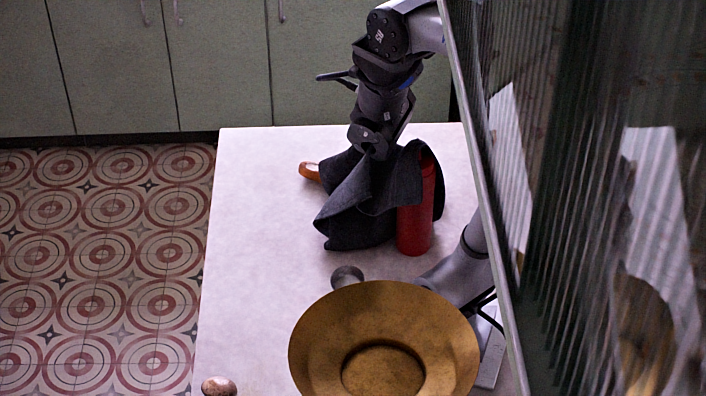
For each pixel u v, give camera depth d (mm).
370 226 1422
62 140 2990
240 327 1314
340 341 1072
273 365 1264
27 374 2318
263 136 1638
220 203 1507
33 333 2420
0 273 2582
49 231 2711
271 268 1400
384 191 1372
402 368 1063
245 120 2889
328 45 2714
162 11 2622
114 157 2967
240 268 1399
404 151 1311
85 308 2488
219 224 1471
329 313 1083
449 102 2874
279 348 1286
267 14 2634
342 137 1635
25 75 2734
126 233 2706
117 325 2445
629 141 659
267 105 2853
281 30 2672
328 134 1642
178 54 2712
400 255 1420
